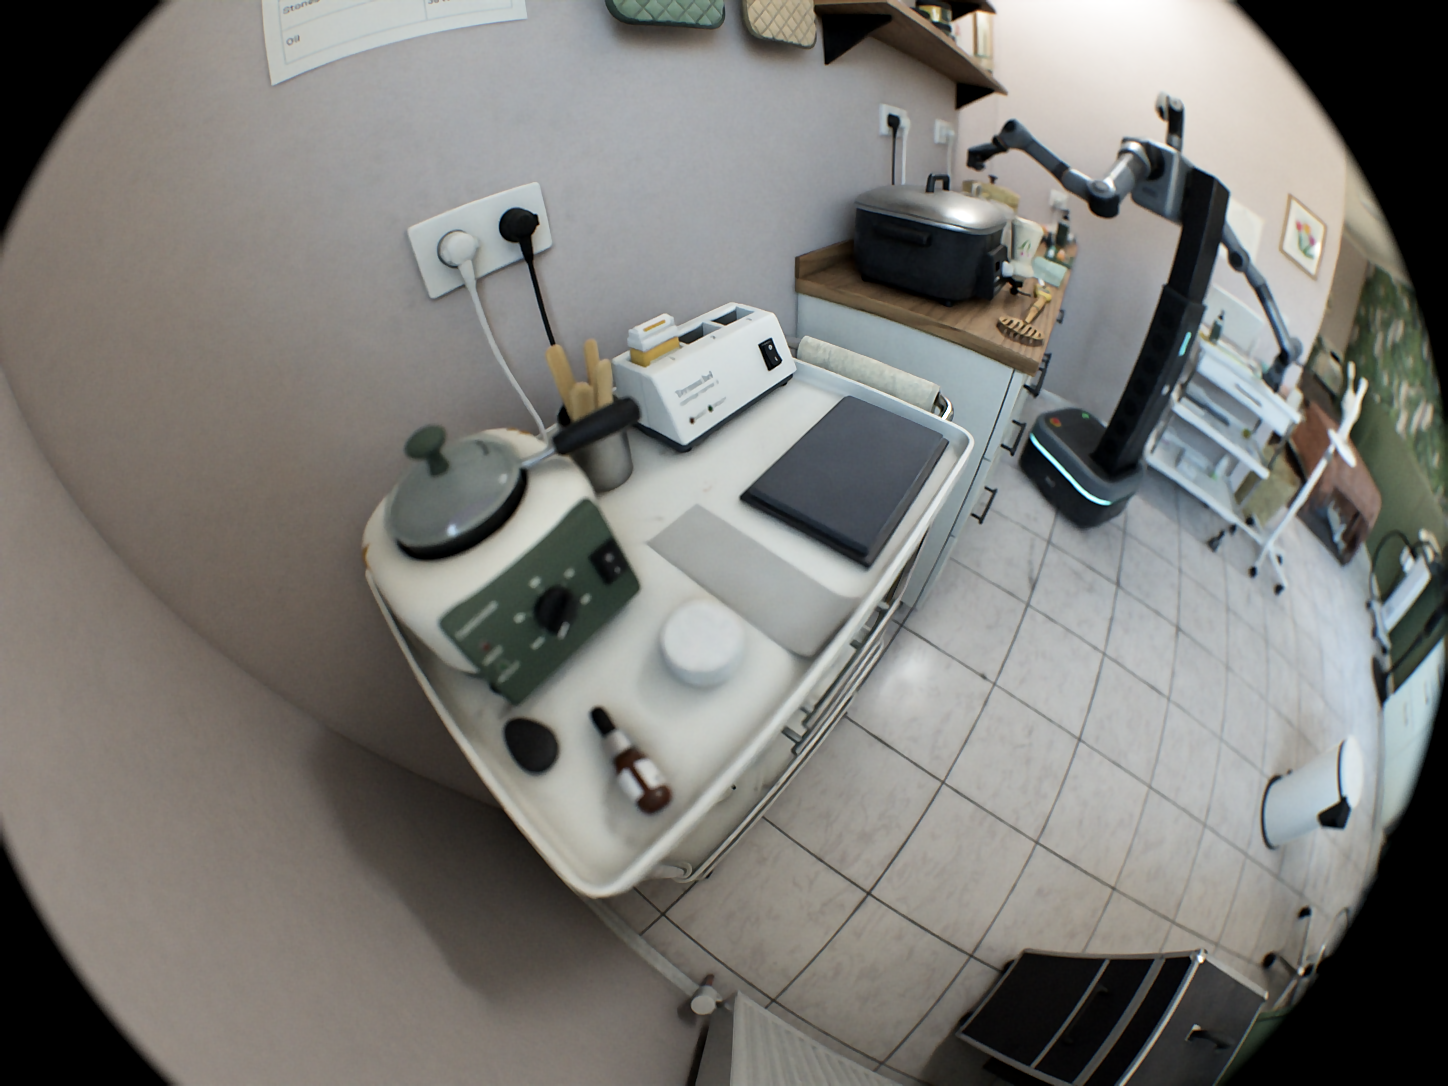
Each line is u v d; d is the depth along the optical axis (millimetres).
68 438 114
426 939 298
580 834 262
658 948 765
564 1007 358
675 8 286
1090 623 1150
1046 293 747
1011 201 959
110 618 156
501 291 431
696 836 640
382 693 547
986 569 1338
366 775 489
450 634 259
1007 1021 400
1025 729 990
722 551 406
